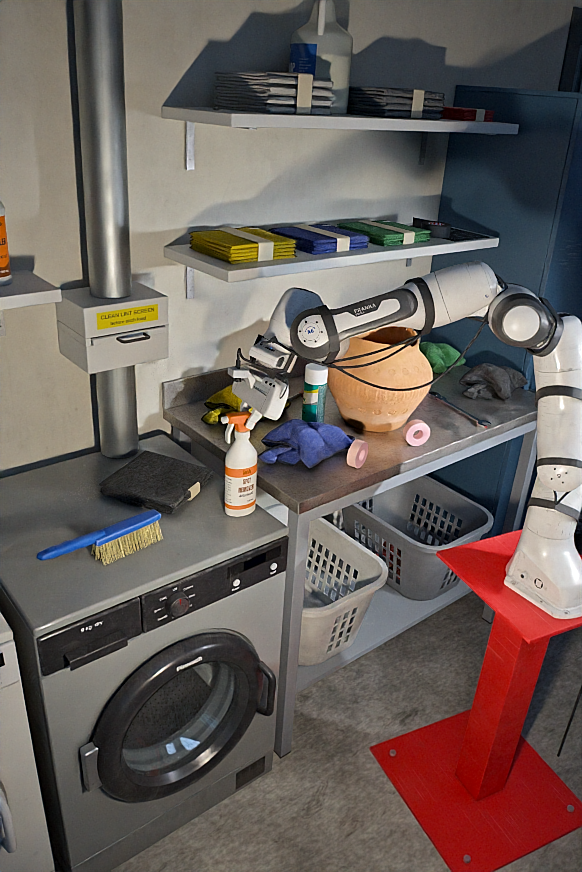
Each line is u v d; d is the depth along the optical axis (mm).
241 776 1906
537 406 1497
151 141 1715
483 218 2331
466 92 2259
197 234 1794
